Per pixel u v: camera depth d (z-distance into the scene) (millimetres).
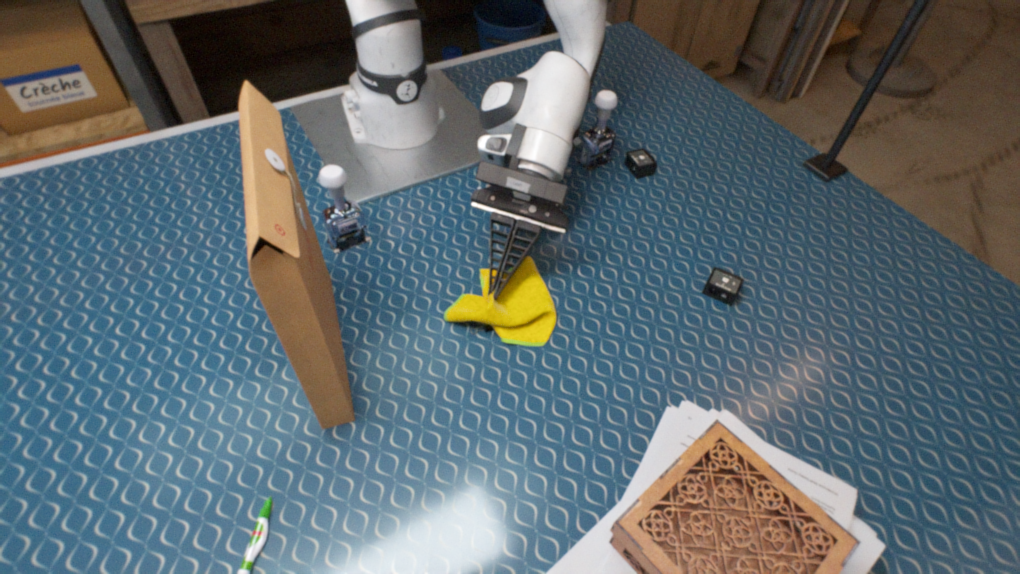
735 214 1017
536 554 633
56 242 885
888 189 2460
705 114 1218
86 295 824
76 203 941
